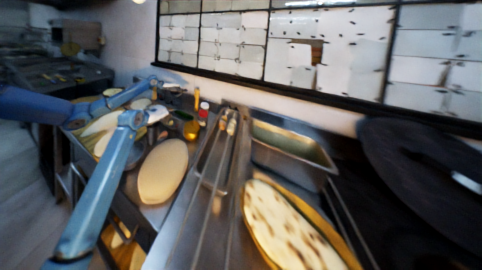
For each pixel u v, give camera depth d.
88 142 0.667
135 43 1.547
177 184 0.498
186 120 0.918
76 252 0.266
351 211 0.430
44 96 0.547
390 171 0.480
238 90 0.956
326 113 0.719
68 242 0.273
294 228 0.350
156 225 0.402
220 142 0.685
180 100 1.194
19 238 0.808
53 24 1.724
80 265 0.264
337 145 0.683
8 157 1.303
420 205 0.418
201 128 0.846
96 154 0.598
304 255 0.307
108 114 0.896
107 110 0.710
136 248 0.628
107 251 0.628
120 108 0.985
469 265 0.331
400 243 0.360
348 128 0.678
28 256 0.746
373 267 0.323
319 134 0.718
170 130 0.811
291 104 0.797
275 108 0.841
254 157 0.571
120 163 0.394
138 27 1.510
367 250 0.346
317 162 0.530
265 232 0.332
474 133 0.486
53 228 0.857
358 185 0.513
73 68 1.602
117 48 1.745
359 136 0.659
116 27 1.741
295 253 0.307
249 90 0.917
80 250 0.271
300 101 0.775
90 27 1.827
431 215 0.402
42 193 1.035
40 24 3.682
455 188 0.422
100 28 1.946
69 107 0.612
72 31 1.651
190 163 0.606
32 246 0.781
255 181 0.449
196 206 0.420
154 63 1.341
